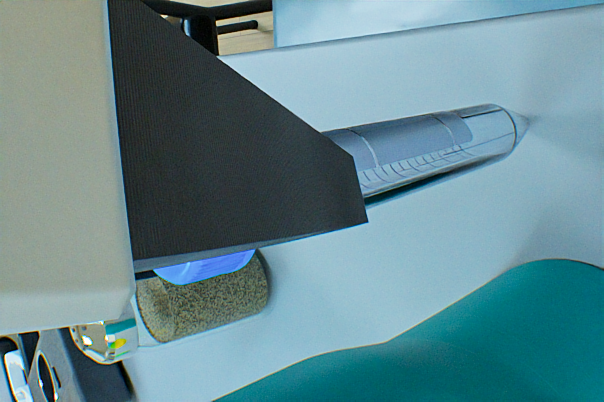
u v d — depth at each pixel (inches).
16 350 24.28
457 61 7.00
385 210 7.96
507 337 4.33
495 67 6.60
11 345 24.24
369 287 8.23
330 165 3.29
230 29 53.22
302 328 9.39
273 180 2.49
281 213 2.45
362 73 8.19
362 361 3.82
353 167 3.71
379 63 7.94
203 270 3.09
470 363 3.89
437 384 3.48
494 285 5.61
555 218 6.06
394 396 3.34
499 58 6.55
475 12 17.93
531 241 6.28
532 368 3.96
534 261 6.11
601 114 5.64
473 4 17.97
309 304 9.23
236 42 58.13
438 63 7.21
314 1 23.44
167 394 13.29
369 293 8.23
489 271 6.71
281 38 25.08
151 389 13.95
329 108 8.71
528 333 4.39
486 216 6.74
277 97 9.61
